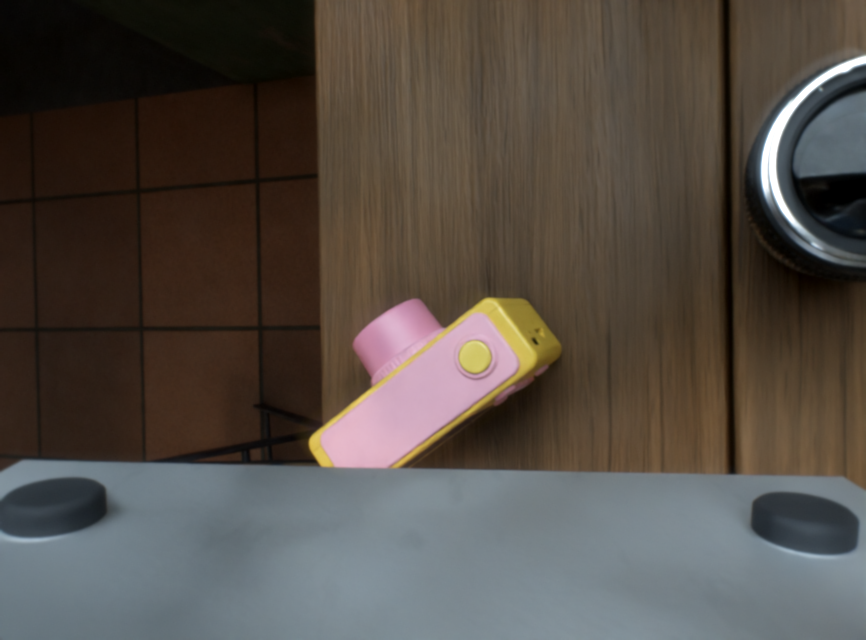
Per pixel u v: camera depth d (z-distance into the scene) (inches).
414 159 10.55
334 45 10.96
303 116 44.52
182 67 47.45
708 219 9.23
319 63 11.05
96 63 49.81
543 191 9.93
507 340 8.30
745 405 9.12
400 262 10.65
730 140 9.23
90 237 50.19
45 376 51.74
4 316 52.96
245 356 46.15
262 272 45.64
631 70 9.52
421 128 10.51
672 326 9.40
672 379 9.40
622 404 9.62
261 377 45.77
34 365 52.07
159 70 48.06
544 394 9.96
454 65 10.33
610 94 9.62
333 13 10.96
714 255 9.22
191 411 47.59
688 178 9.31
